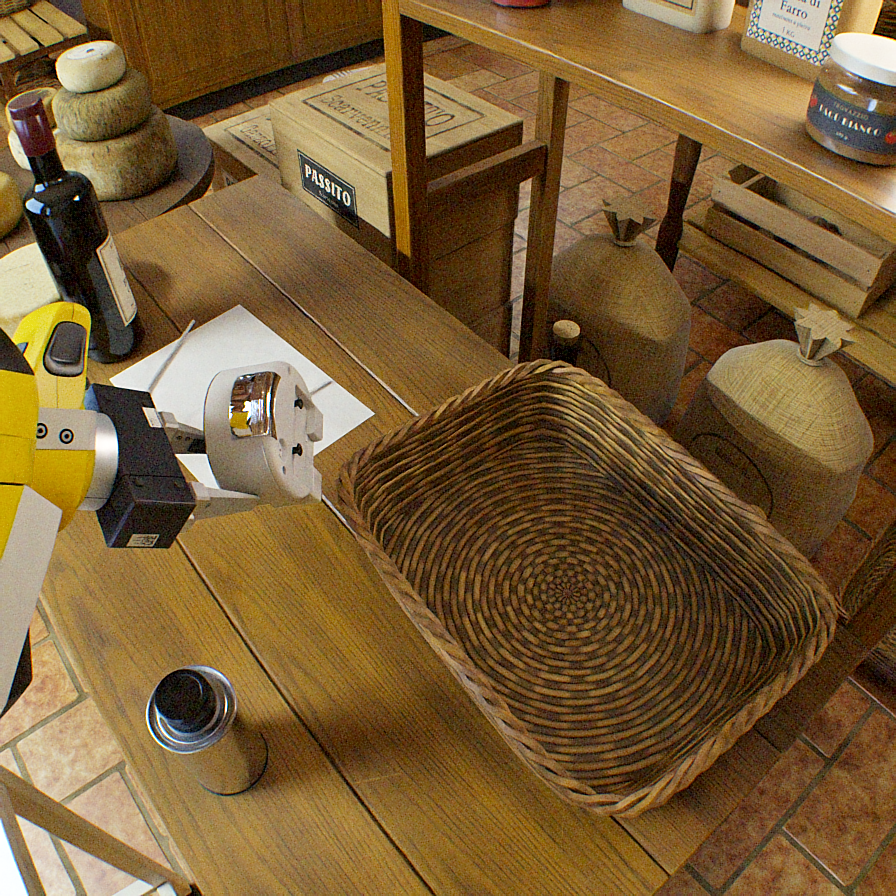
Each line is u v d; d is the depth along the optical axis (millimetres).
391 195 1031
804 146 525
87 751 1168
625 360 1424
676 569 624
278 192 1043
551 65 645
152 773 514
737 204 1673
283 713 548
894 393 1726
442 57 3088
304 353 814
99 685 559
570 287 1434
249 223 990
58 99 998
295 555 643
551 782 439
